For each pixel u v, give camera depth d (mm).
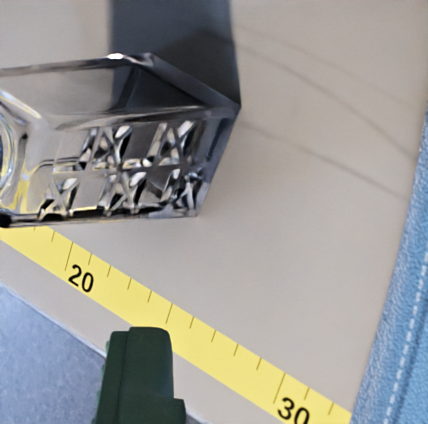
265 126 349
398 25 313
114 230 397
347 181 332
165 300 385
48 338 1710
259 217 355
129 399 172
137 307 394
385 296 329
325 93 333
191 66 365
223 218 365
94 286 407
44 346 1719
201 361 378
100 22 388
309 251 344
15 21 416
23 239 428
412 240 316
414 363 321
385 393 329
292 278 350
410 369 322
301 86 338
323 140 336
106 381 180
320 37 331
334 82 330
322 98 334
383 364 328
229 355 370
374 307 332
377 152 324
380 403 330
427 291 315
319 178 338
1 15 420
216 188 365
